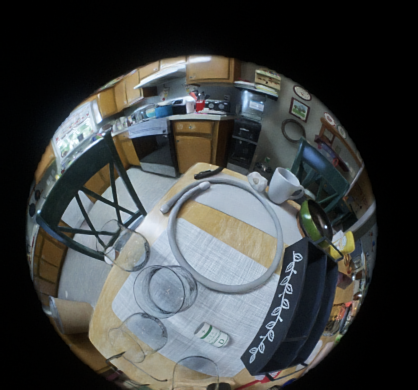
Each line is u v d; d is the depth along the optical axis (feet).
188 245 0.790
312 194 3.141
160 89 1.695
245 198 0.997
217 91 1.693
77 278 2.492
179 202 0.899
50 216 0.361
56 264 1.871
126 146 3.907
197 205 0.957
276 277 0.667
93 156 0.697
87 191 0.895
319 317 0.311
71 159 1.952
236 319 0.552
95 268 2.872
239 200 0.982
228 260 0.740
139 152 3.869
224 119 2.007
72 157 1.944
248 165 3.503
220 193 1.018
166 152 3.450
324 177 1.015
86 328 1.034
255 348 0.358
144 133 2.634
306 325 0.292
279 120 1.827
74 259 2.879
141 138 3.066
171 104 2.312
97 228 3.683
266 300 0.596
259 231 0.846
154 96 2.121
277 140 2.663
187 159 3.639
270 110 1.645
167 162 3.917
